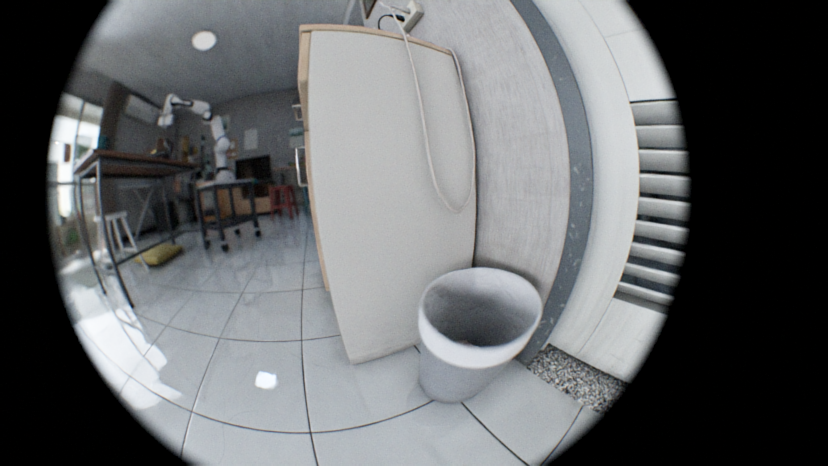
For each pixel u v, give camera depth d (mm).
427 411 143
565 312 143
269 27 1200
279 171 2813
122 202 733
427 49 302
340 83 256
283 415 123
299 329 428
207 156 2007
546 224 201
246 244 1239
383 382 242
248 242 1292
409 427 112
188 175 2384
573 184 142
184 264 713
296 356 315
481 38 236
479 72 284
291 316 488
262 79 2279
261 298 570
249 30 1113
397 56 282
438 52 311
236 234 1503
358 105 268
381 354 320
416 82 283
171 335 187
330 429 111
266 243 1277
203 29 711
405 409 159
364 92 269
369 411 162
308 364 293
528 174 235
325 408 165
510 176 277
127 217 823
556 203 180
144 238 1018
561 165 164
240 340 320
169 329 203
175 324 243
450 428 85
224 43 1114
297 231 1616
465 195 347
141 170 491
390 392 211
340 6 1143
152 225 1430
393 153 291
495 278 258
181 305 355
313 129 251
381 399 193
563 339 123
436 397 162
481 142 338
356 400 193
